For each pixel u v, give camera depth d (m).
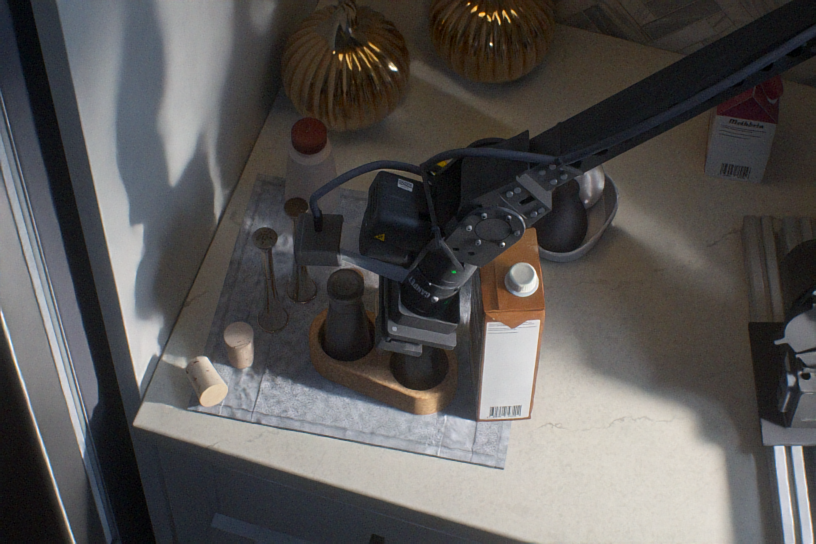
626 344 1.797
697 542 1.669
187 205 1.762
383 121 1.965
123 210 1.574
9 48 1.354
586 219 1.835
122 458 1.898
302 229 1.577
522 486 1.703
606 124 1.417
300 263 1.580
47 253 1.538
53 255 1.554
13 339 1.506
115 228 1.565
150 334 1.742
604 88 1.995
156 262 1.706
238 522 1.920
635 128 1.374
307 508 1.807
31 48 1.396
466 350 1.788
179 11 1.594
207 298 1.828
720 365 1.783
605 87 1.996
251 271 1.843
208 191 1.823
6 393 1.563
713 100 1.380
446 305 1.617
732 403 1.757
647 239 1.874
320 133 1.808
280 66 1.984
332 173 1.851
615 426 1.742
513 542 1.679
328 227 1.576
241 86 1.850
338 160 1.933
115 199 1.546
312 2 2.055
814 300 1.552
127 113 1.524
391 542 1.807
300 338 1.795
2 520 1.797
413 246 1.529
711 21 1.969
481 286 1.599
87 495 1.808
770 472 1.701
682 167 1.930
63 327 1.627
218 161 1.833
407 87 1.994
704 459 1.721
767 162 1.935
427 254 1.560
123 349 1.695
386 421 1.740
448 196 1.526
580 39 2.038
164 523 1.980
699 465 1.717
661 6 1.975
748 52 1.340
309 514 1.816
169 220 1.715
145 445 1.841
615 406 1.755
